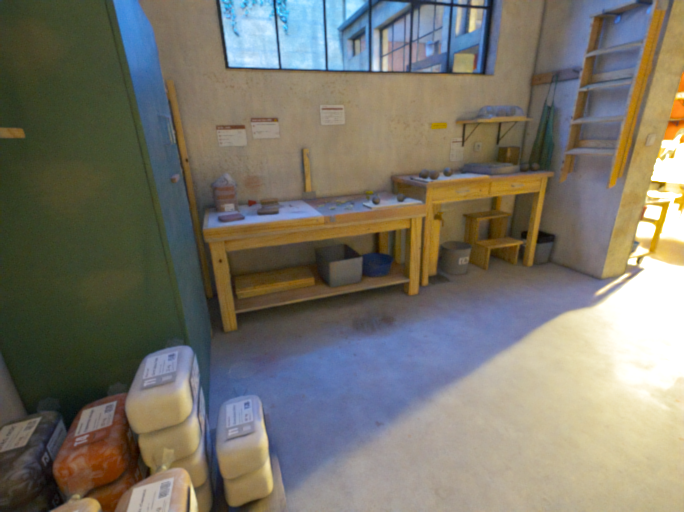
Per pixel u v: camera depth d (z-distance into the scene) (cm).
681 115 585.7
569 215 322.9
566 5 300.5
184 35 236.8
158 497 78.4
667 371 191.2
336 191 307.4
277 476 123.3
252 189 283.0
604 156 287.6
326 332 237.1
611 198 286.6
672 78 257.1
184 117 251.5
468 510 124.6
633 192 283.0
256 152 275.1
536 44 328.2
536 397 174.9
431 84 306.0
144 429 92.6
